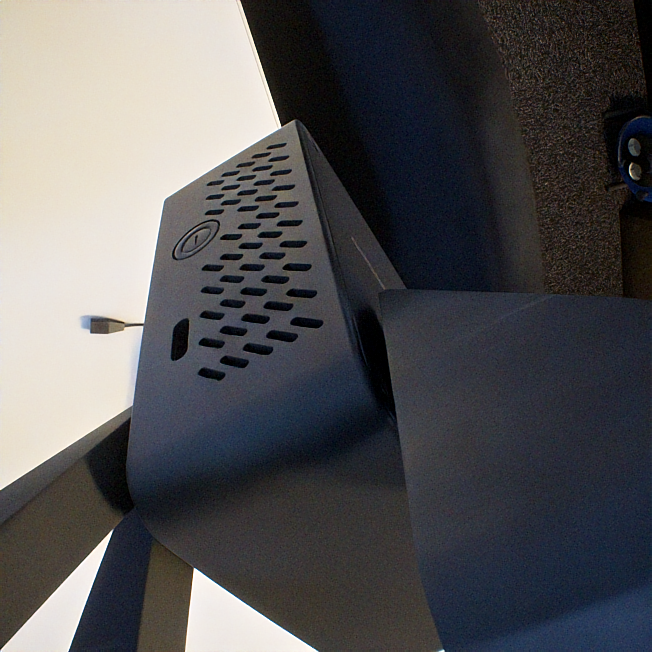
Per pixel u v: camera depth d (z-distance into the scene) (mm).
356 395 71
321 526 79
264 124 375
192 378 85
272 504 75
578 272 1519
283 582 86
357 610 93
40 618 429
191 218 121
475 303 63
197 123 361
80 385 386
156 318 101
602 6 1299
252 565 82
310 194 103
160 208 370
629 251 1523
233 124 369
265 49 428
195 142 364
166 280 108
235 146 374
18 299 355
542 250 1454
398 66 359
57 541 68
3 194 332
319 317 80
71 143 338
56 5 308
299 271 89
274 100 460
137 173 358
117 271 372
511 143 365
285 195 107
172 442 78
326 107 429
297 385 74
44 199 342
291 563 83
